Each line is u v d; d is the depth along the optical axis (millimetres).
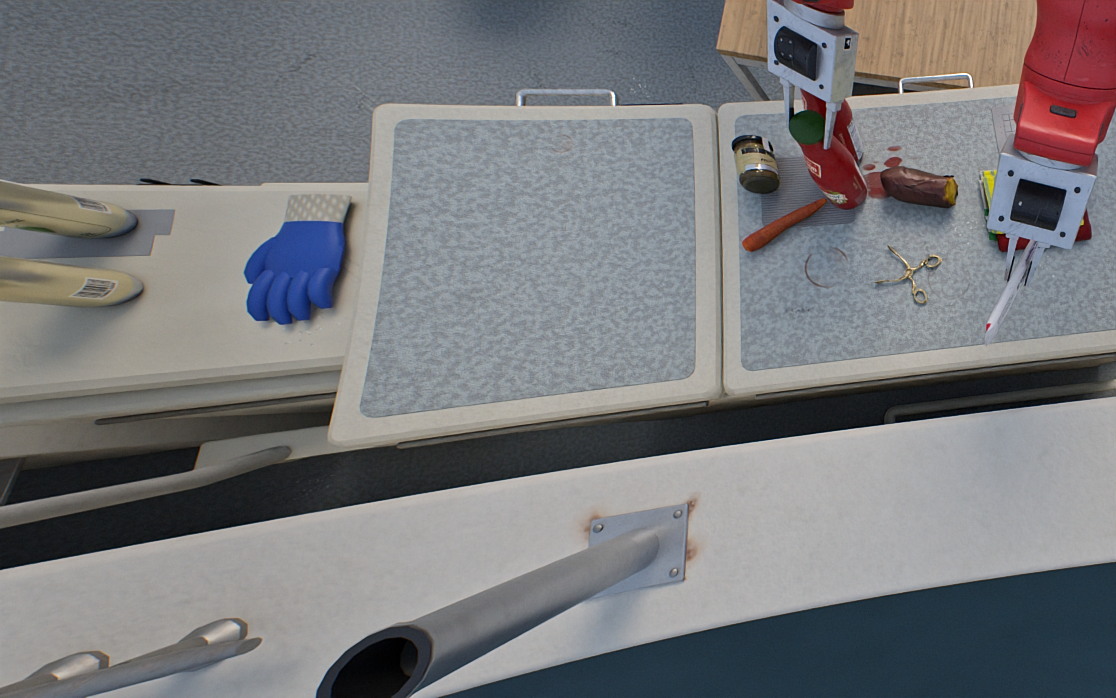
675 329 815
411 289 815
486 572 596
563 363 798
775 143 890
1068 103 357
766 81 1605
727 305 827
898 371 816
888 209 873
